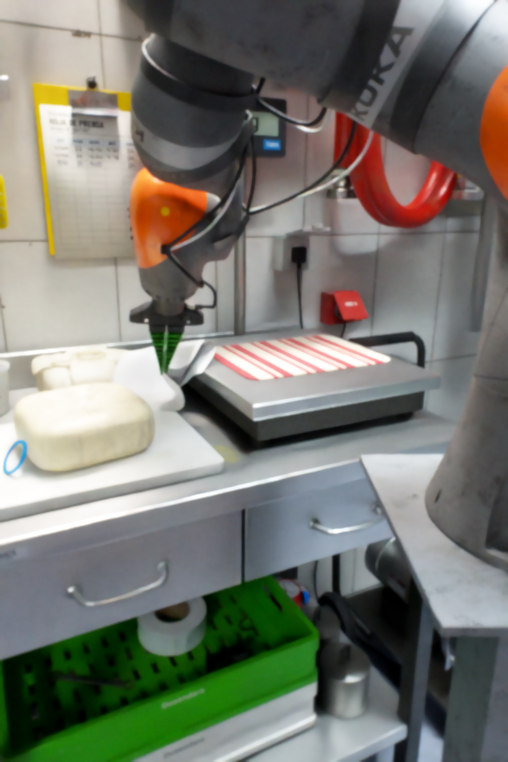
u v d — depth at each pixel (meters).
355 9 0.463
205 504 0.815
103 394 0.939
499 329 0.578
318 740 1.203
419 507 0.656
